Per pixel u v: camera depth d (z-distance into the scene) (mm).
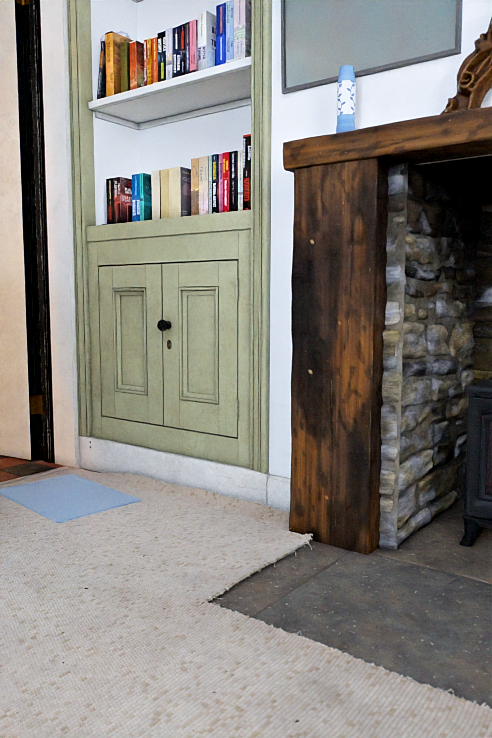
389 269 1582
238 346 1971
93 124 2346
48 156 2378
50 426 2518
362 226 1546
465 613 1317
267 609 1332
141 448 2246
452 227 1832
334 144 1559
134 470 2276
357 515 1624
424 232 1655
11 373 2549
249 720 979
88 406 2412
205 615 1302
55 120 2335
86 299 2369
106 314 2324
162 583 1453
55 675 1095
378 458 1630
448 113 1388
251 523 1846
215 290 2015
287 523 1834
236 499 1970
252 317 1911
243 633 1234
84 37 2280
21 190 2428
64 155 2322
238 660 1142
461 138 1377
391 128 1467
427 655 1160
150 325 2193
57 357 2452
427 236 1694
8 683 1072
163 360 2170
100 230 2297
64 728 959
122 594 1398
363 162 1529
